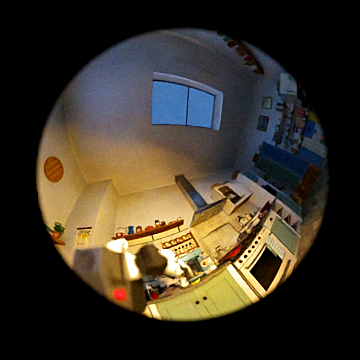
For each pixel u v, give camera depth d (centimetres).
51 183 36.8
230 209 154.1
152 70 89.8
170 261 31.0
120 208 158.3
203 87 157.5
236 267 45.7
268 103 154.6
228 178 299.0
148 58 69.3
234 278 37.7
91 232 58.7
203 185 256.5
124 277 14.1
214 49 75.2
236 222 145.2
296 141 106.9
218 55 92.4
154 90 138.2
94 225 68.1
